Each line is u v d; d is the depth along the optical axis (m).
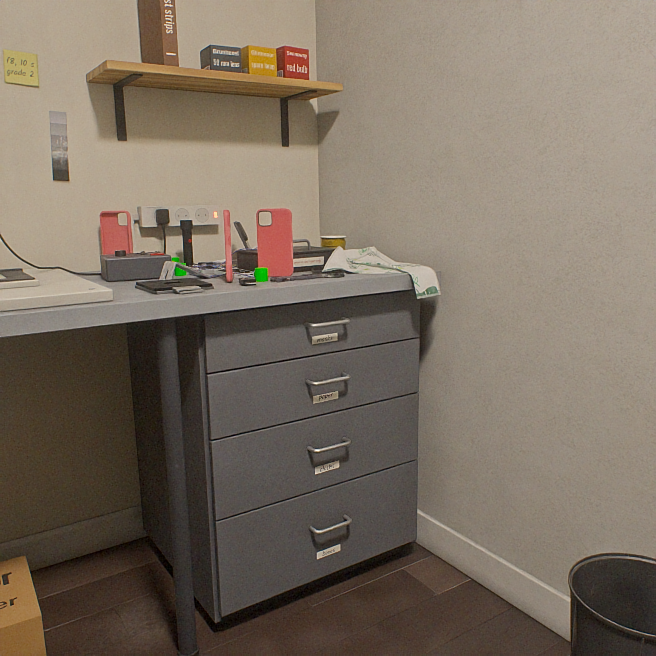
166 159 1.761
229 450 1.365
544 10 1.279
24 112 1.551
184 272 1.558
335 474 1.539
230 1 1.789
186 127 1.778
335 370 1.488
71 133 1.617
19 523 1.701
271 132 1.923
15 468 1.673
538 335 1.394
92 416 1.763
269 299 1.311
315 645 1.418
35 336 1.648
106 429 1.791
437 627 1.471
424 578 1.661
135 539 1.878
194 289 1.267
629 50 1.145
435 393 1.701
